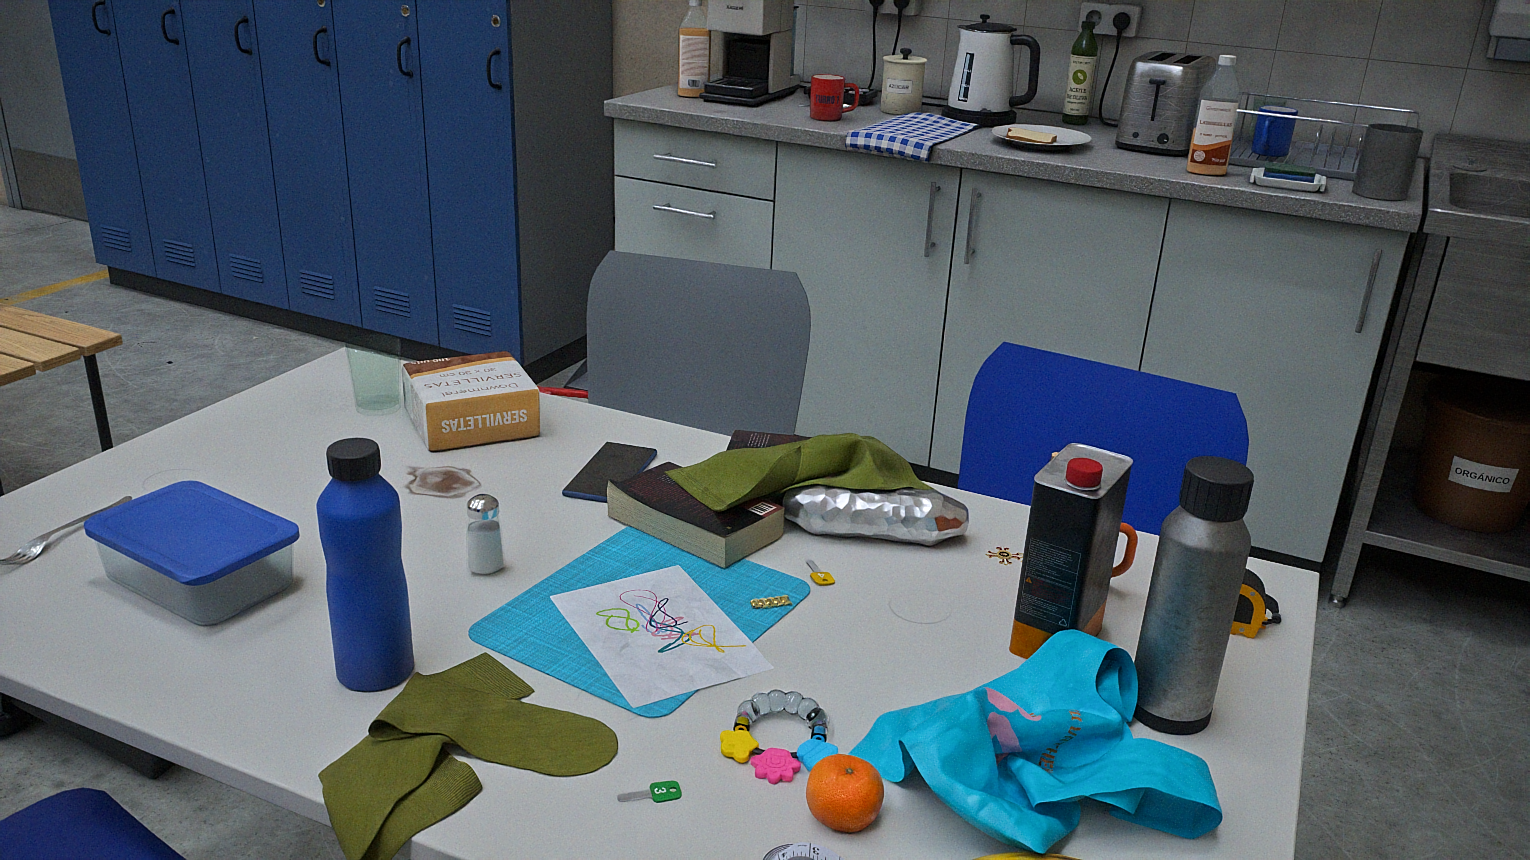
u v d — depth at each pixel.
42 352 2.612
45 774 2.093
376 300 3.790
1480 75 2.739
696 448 1.636
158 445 1.573
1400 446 3.100
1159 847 0.997
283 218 3.842
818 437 1.488
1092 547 1.158
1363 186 2.446
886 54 3.315
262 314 4.095
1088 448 1.231
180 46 3.776
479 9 3.253
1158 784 0.980
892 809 1.023
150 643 1.187
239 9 3.619
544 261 3.614
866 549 1.413
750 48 3.119
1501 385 2.755
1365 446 3.071
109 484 1.473
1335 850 2.066
